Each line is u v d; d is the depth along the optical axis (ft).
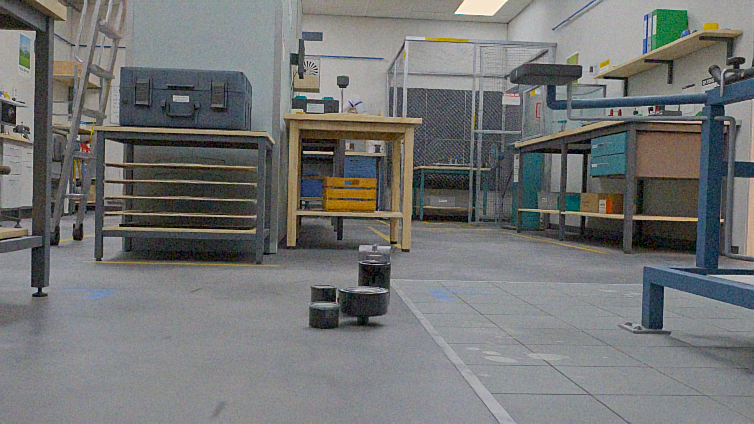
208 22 12.290
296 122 13.545
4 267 9.276
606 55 22.315
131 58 12.208
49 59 6.852
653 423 3.485
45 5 6.505
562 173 19.090
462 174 33.827
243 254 12.242
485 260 12.456
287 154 18.008
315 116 13.437
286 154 17.470
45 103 6.844
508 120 33.566
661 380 4.341
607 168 16.084
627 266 12.091
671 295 8.410
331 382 4.070
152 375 4.109
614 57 21.700
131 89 10.483
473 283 9.025
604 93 21.431
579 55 24.661
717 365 4.792
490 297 7.787
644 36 17.827
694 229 16.817
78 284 7.861
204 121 10.575
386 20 33.948
